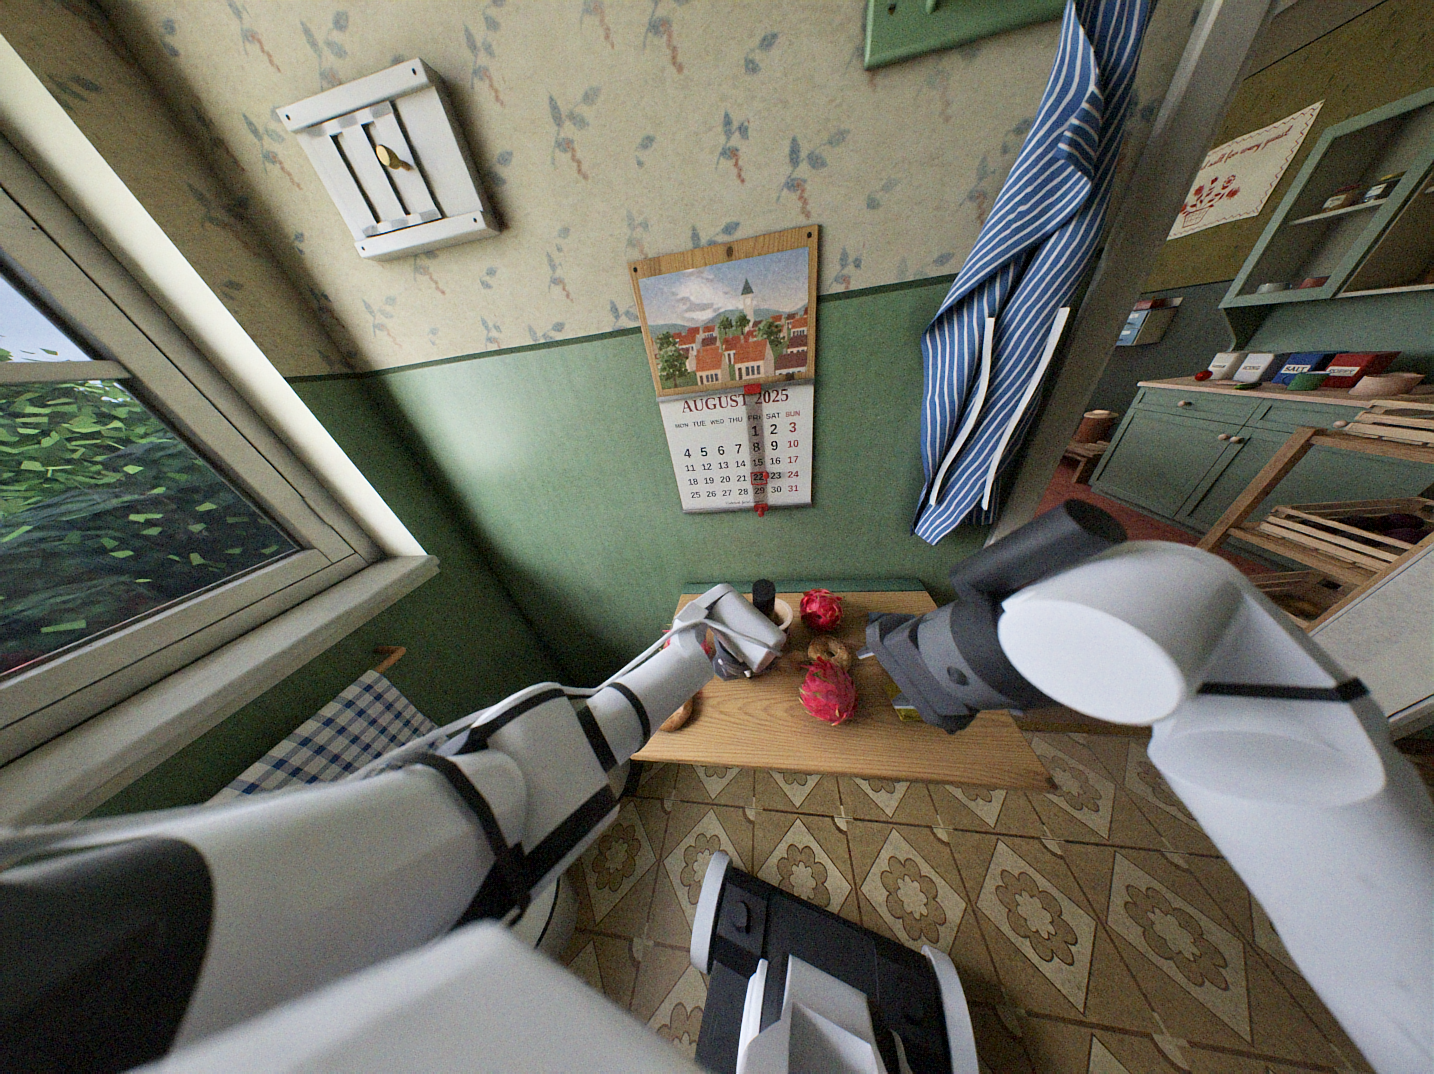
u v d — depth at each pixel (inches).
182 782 17.55
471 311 22.40
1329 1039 23.78
